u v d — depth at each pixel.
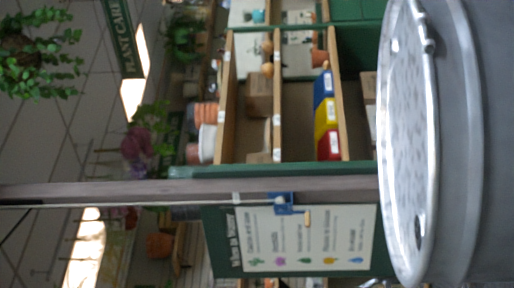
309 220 2.683
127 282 5.742
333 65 3.366
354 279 5.558
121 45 4.554
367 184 2.766
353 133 3.586
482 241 1.041
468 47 1.005
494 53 1.010
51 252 4.042
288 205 2.728
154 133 5.248
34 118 3.837
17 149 3.590
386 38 1.454
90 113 4.897
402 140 1.365
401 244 1.418
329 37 3.581
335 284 5.533
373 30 3.714
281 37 4.343
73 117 4.509
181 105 7.569
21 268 3.597
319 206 2.980
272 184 2.805
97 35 5.131
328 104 3.181
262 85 3.667
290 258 3.293
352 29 3.713
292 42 4.290
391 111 1.506
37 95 2.844
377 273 3.380
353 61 3.887
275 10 4.615
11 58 2.745
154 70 7.213
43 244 3.918
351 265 3.325
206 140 3.169
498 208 1.007
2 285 3.360
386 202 1.534
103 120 5.226
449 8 1.078
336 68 3.345
